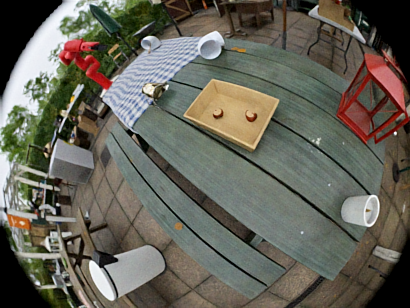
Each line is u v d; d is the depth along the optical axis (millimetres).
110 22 1214
